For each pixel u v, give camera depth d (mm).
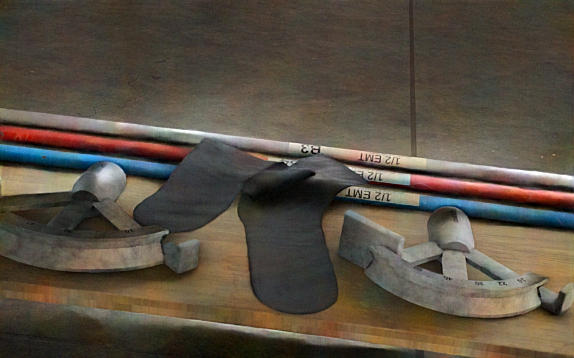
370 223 918
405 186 1102
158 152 1114
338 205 1058
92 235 877
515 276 908
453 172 1142
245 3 2424
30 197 951
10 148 1079
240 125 1722
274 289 891
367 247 926
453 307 870
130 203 1022
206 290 884
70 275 888
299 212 1030
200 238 968
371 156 1147
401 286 885
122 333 1136
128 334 1135
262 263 930
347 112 1823
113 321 1156
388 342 860
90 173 981
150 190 1052
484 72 2100
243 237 977
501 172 1139
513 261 982
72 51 1992
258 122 1742
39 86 1804
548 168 1668
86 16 2210
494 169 1141
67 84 1826
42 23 2136
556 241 1028
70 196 964
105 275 893
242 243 966
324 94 1898
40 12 2204
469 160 1670
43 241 881
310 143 1677
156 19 2239
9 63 1897
